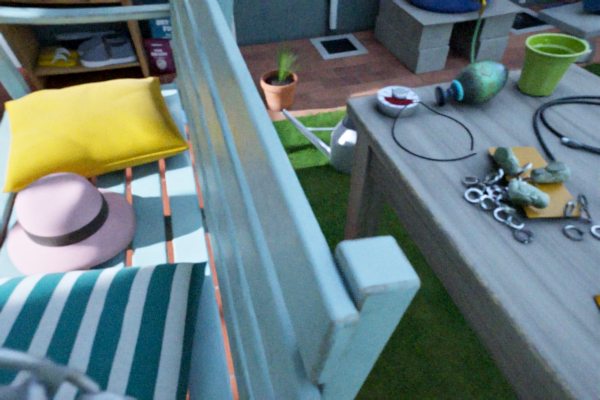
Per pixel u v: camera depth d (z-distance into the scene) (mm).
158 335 627
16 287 680
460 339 1219
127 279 687
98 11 1176
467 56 2525
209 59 561
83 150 965
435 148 666
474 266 498
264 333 373
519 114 739
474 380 1136
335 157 1733
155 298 668
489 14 2272
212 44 525
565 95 784
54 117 1017
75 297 661
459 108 753
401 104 724
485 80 711
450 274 600
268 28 2622
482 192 585
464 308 584
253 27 2589
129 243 877
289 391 307
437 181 608
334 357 241
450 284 606
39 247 815
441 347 1201
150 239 887
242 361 517
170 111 1251
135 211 946
